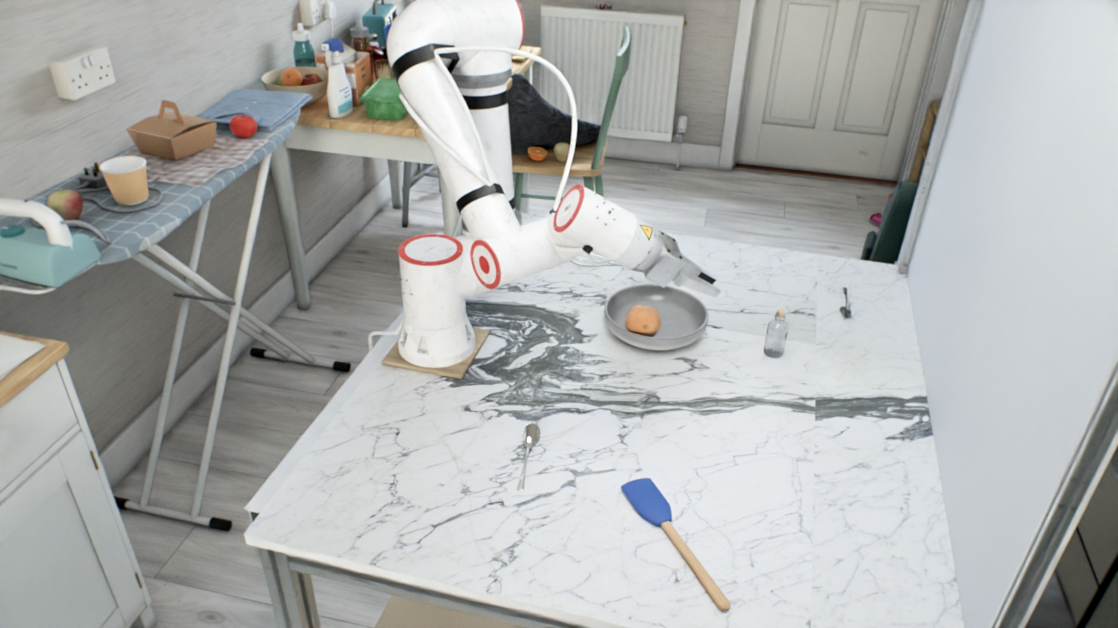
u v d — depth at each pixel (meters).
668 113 4.092
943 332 1.515
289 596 1.310
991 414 1.168
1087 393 0.868
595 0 3.985
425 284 1.506
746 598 1.164
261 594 2.008
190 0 2.329
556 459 1.393
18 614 1.510
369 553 1.216
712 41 3.962
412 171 4.089
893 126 4.050
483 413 1.488
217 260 2.637
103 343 2.191
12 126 1.816
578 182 4.096
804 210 3.890
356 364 2.798
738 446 1.430
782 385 1.578
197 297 2.217
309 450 1.397
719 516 1.293
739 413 1.505
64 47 1.923
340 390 1.539
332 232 3.350
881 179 4.223
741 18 3.863
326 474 1.350
